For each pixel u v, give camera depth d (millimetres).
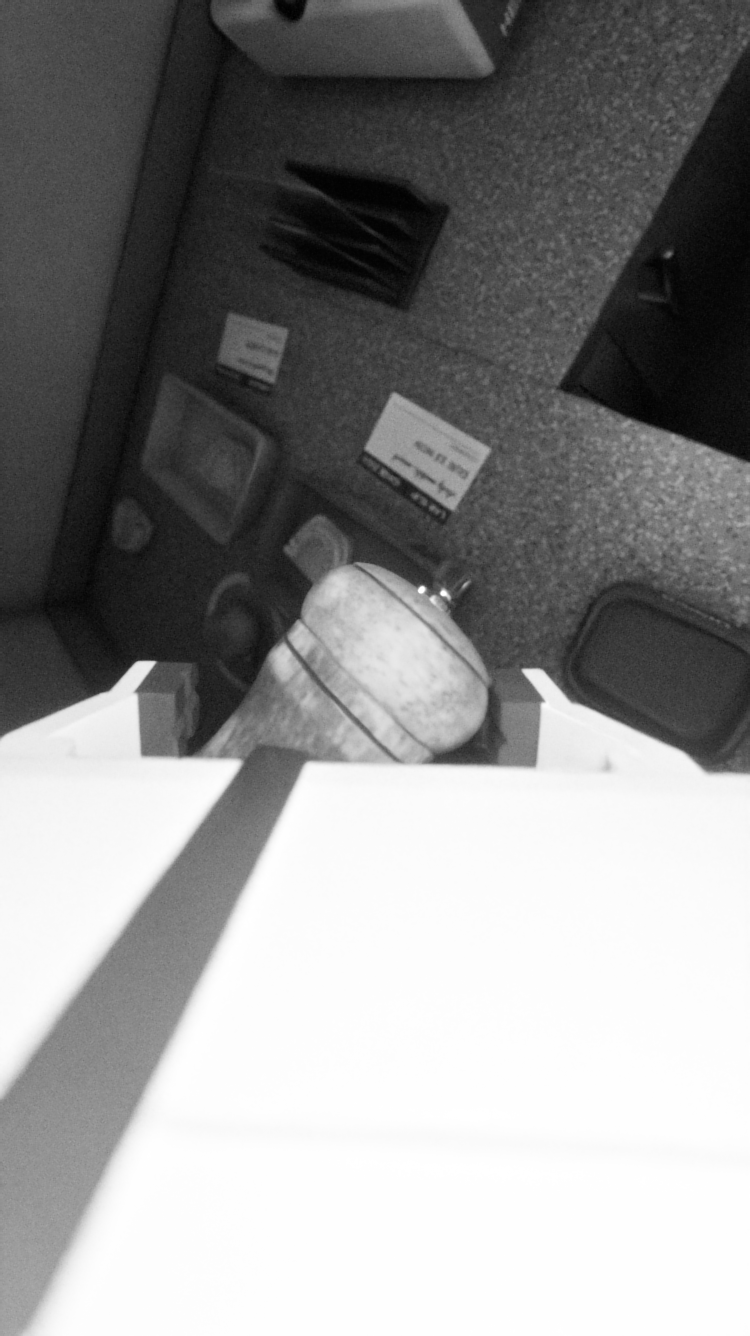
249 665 565
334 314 476
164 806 62
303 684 97
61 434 679
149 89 554
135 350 680
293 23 391
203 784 65
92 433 696
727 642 272
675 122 303
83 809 61
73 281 596
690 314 733
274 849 56
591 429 336
